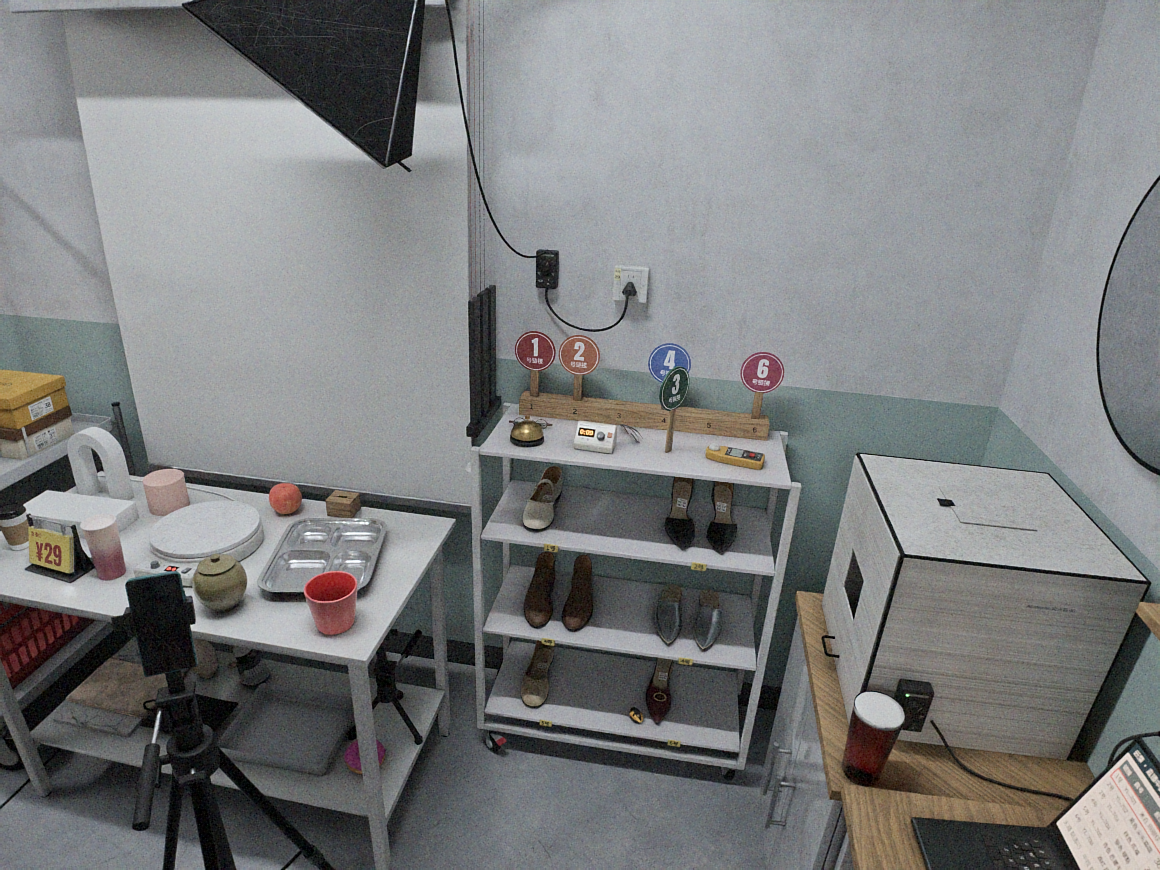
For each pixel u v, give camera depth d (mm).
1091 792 1025
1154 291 1173
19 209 2033
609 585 2139
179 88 1734
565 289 1872
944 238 1673
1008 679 1207
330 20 1192
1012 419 1724
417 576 1650
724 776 2047
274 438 2101
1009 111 1544
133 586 1004
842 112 1603
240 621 1470
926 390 1824
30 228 2052
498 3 1626
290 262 1872
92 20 1698
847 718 1329
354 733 1878
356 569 1661
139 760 1768
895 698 1246
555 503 1975
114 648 2407
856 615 1355
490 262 1875
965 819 1107
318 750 1836
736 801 1984
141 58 1718
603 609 2032
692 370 1904
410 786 1980
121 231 1915
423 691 2057
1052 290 1584
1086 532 1235
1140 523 1192
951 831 1071
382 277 1849
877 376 1830
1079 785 1205
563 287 1871
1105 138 1408
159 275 1950
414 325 1887
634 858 1812
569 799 1969
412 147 1589
